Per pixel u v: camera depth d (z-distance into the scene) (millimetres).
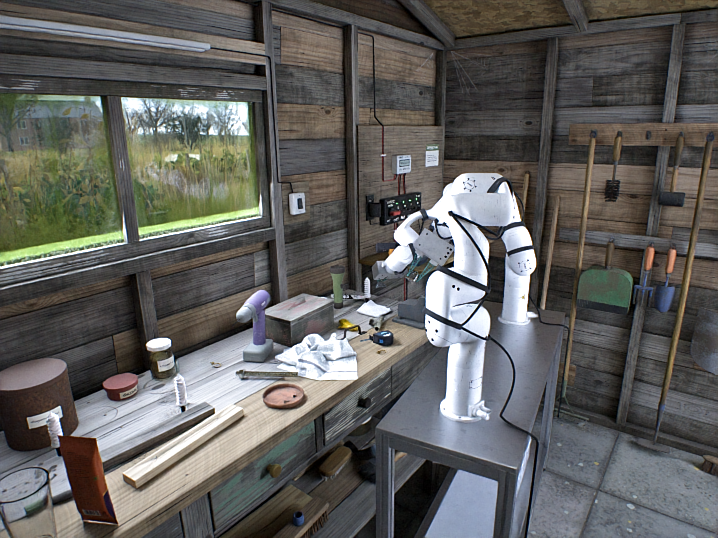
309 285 2093
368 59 2173
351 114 2077
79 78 1197
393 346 1608
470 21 2362
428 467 2050
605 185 2222
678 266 2194
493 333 1823
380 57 2240
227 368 1473
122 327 1434
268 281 1897
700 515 1910
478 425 1249
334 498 1762
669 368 2215
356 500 1751
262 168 1742
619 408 2465
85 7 1203
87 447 813
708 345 2078
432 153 2659
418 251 1655
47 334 1260
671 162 2120
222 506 1079
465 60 2590
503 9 2196
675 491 2050
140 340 1473
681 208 2134
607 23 2103
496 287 2793
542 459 2092
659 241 2163
